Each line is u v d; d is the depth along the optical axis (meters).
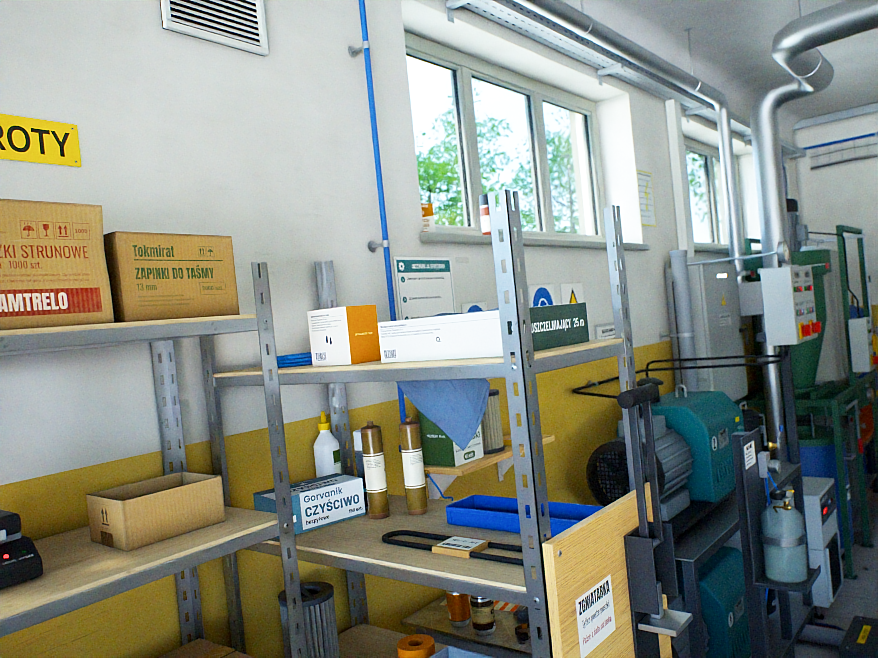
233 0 1.870
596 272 3.390
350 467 2.035
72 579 1.146
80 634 1.483
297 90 2.034
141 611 1.586
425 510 1.713
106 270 1.197
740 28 4.106
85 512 1.507
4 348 1.044
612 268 1.495
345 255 2.136
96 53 1.590
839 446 4.248
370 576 2.129
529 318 1.180
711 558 3.185
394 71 2.363
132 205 1.632
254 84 1.919
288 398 1.938
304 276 2.009
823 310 4.493
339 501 1.711
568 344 1.396
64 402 1.489
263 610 1.832
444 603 2.279
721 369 4.038
